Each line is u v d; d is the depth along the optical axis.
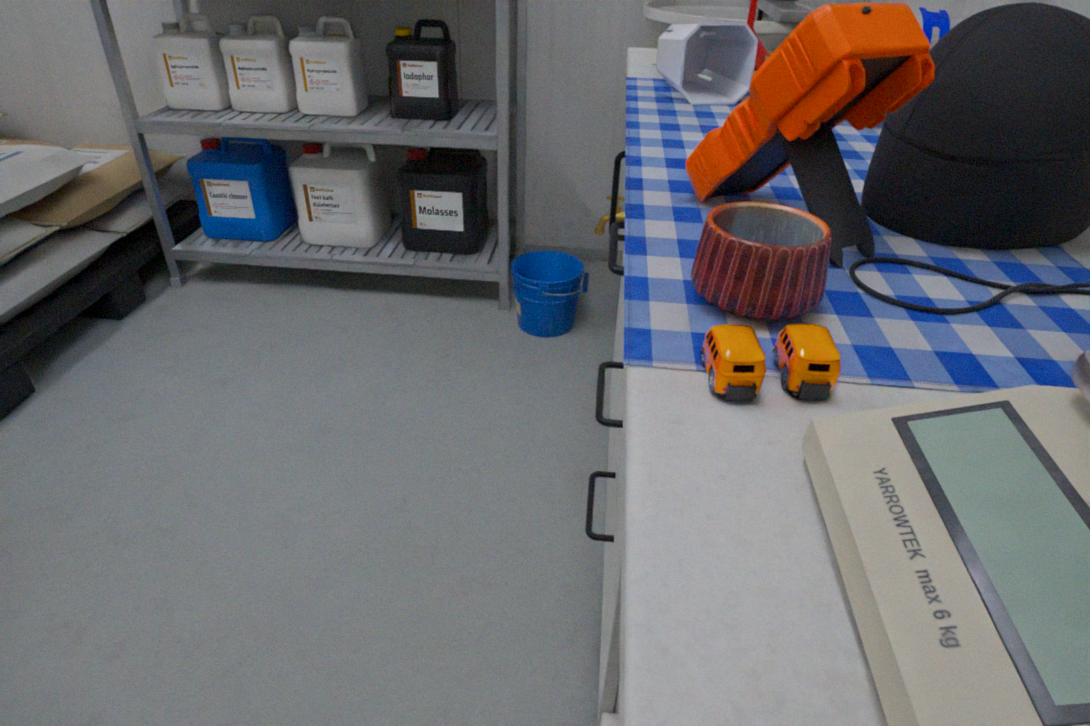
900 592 0.219
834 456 0.277
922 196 0.513
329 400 1.781
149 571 1.311
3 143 2.303
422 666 1.162
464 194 2.095
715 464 0.311
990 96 0.466
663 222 0.549
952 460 0.256
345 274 2.389
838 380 0.368
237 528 1.409
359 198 2.141
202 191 2.184
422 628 1.224
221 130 1.974
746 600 0.250
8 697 1.088
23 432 1.643
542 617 1.249
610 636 0.832
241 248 2.225
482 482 1.541
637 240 0.518
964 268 0.491
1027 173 0.471
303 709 1.092
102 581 1.287
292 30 2.194
